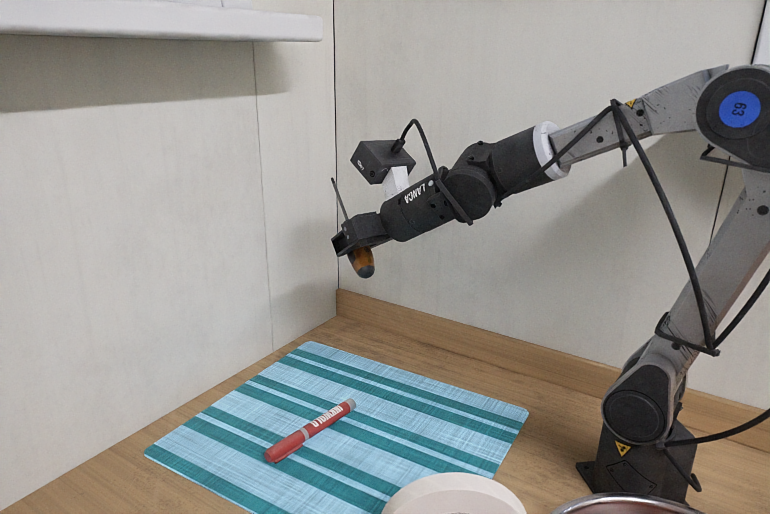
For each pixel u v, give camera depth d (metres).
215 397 0.763
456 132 0.787
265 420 0.713
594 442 0.683
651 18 0.617
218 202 0.732
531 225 0.765
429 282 0.887
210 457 0.647
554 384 0.803
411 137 0.829
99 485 0.607
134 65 0.598
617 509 0.481
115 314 0.640
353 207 0.929
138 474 0.623
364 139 0.877
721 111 0.420
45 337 0.578
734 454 0.666
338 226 0.959
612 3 0.634
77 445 0.634
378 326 0.957
